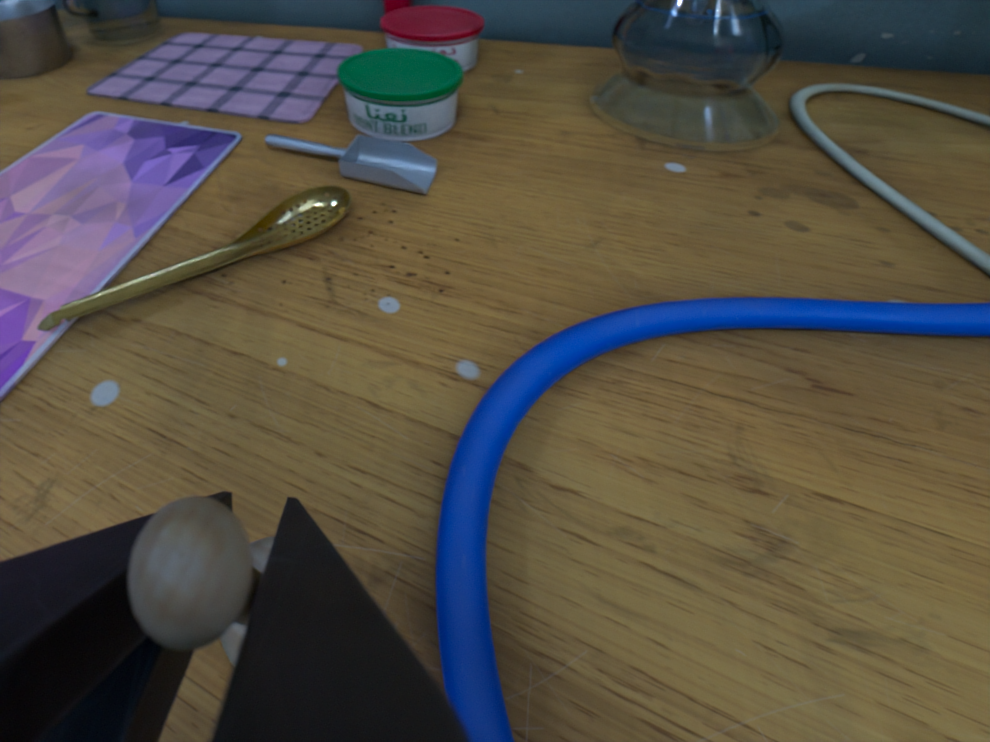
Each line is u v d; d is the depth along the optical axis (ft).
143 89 1.978
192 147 1.570
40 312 1.044
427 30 1.874
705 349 0.866
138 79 2.070
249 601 0.227
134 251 1.181
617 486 0.702
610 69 1.828
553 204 1.220
